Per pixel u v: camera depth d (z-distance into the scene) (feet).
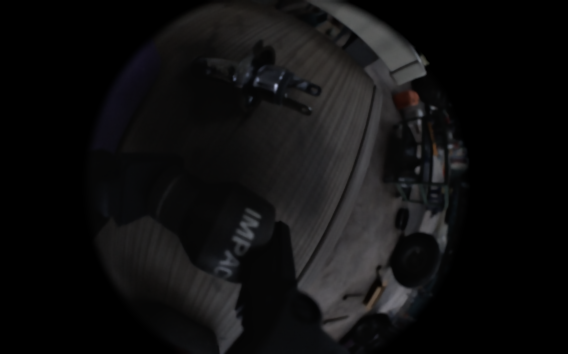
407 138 4.642
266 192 0.307
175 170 0.164
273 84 0.192
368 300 5.129
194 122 0.252
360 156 0.394
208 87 0.253
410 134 4.805
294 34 0.305
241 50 0.264
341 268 4.413
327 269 4.190
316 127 0.337
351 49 0.355
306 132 0.329
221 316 0.284
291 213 0.328
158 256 0.234
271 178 0.309
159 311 0.190
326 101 0.345
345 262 4.448
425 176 3.540
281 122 0.309
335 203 0.366
